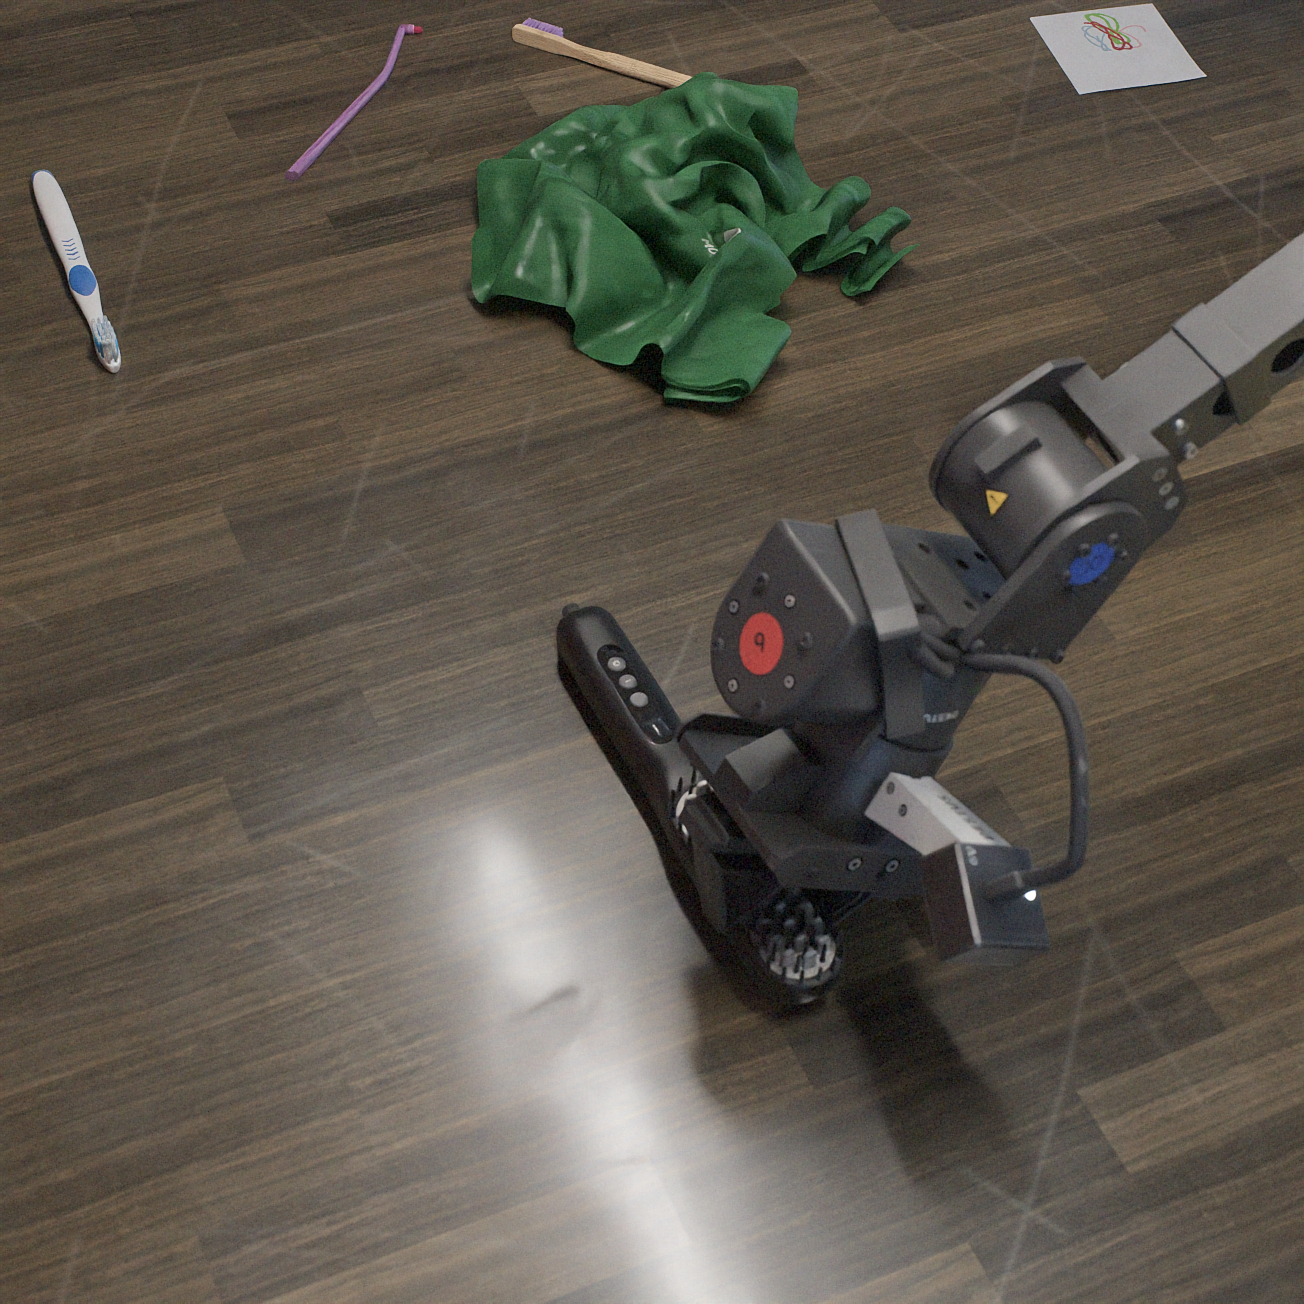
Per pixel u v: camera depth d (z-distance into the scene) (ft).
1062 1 4.885
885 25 4.796
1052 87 4.668
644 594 3.669
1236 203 4.429
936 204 4.389
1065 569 2.753
